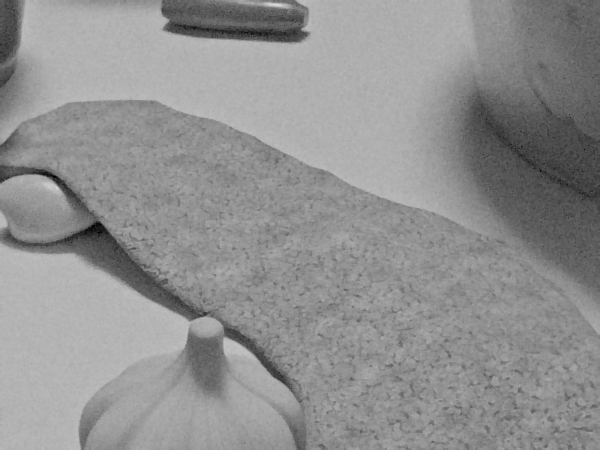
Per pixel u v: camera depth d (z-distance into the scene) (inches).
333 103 20.43
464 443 13.35
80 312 16.32
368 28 22.53
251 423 12.77
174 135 19.09
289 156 18.51
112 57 21.92
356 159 19.07
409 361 14.34
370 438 13.69
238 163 18.43
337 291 15.59
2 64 18.73
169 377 12.84
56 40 22.51
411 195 18.27
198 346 12.66
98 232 17.74
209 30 22.63
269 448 12.76
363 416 13.96
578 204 17.97
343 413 14.08
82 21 23.09
